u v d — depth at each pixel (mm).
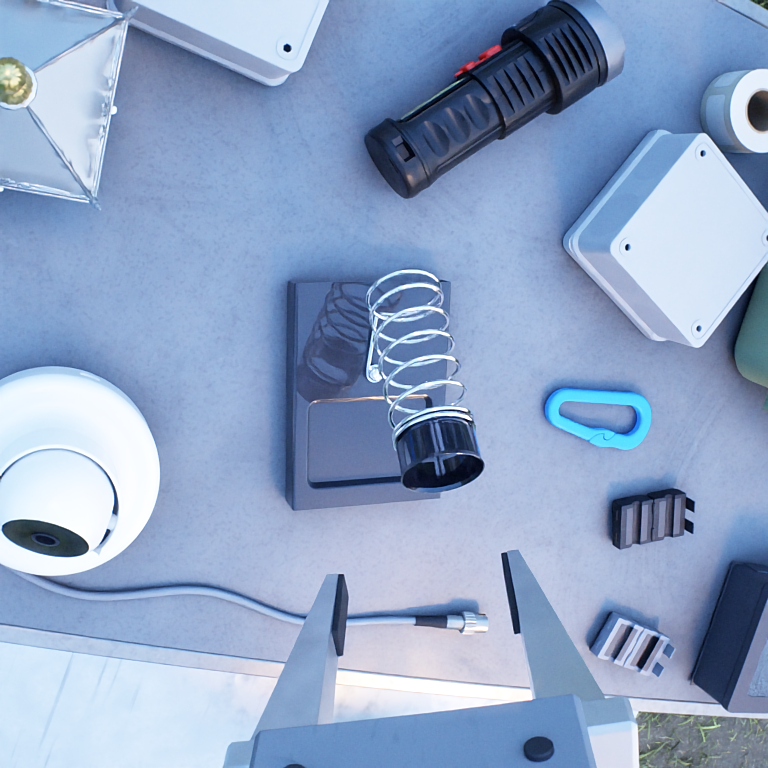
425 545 583
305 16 437
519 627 270
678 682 687
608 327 592
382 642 589
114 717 745
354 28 495
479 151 535
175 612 537
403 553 579
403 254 534
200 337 506
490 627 615
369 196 520
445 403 565
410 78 512
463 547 593
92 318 484
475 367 566
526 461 594
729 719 1567
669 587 660
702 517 656
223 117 483
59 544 430
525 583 277
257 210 500
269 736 199
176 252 491
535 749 181
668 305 545
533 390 584
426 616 590
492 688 627
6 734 717
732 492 660
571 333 584
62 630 517
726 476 655
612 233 527
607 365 598
